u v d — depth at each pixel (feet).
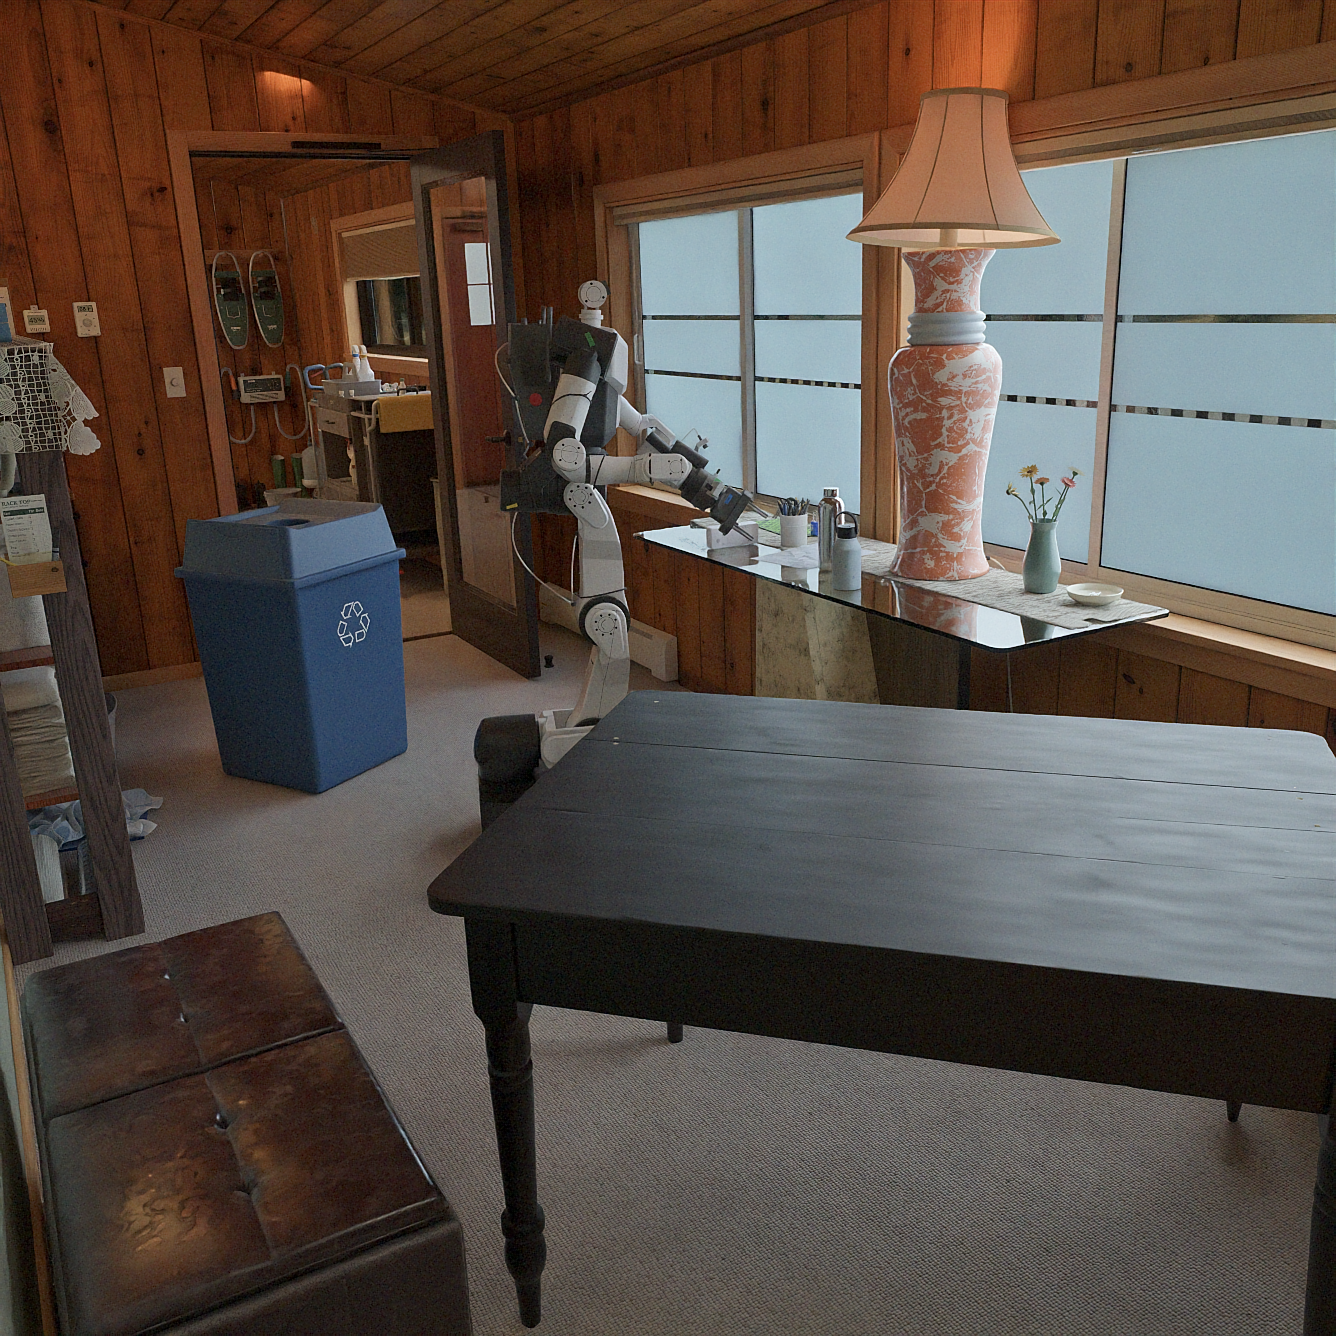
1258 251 8.588
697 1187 7.163
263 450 30.475
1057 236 9.535
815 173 12.049
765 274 13.849
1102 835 5.792
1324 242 8.178
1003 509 11.281
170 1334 4.591
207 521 12.705
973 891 5.312
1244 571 9.107
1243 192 8.611
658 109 14.329
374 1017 8.975
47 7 14.747
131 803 12.939
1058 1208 6.903
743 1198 7.064
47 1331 6.083
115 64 15.207
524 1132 5.880
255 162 25.180
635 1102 7.928
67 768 10.077
